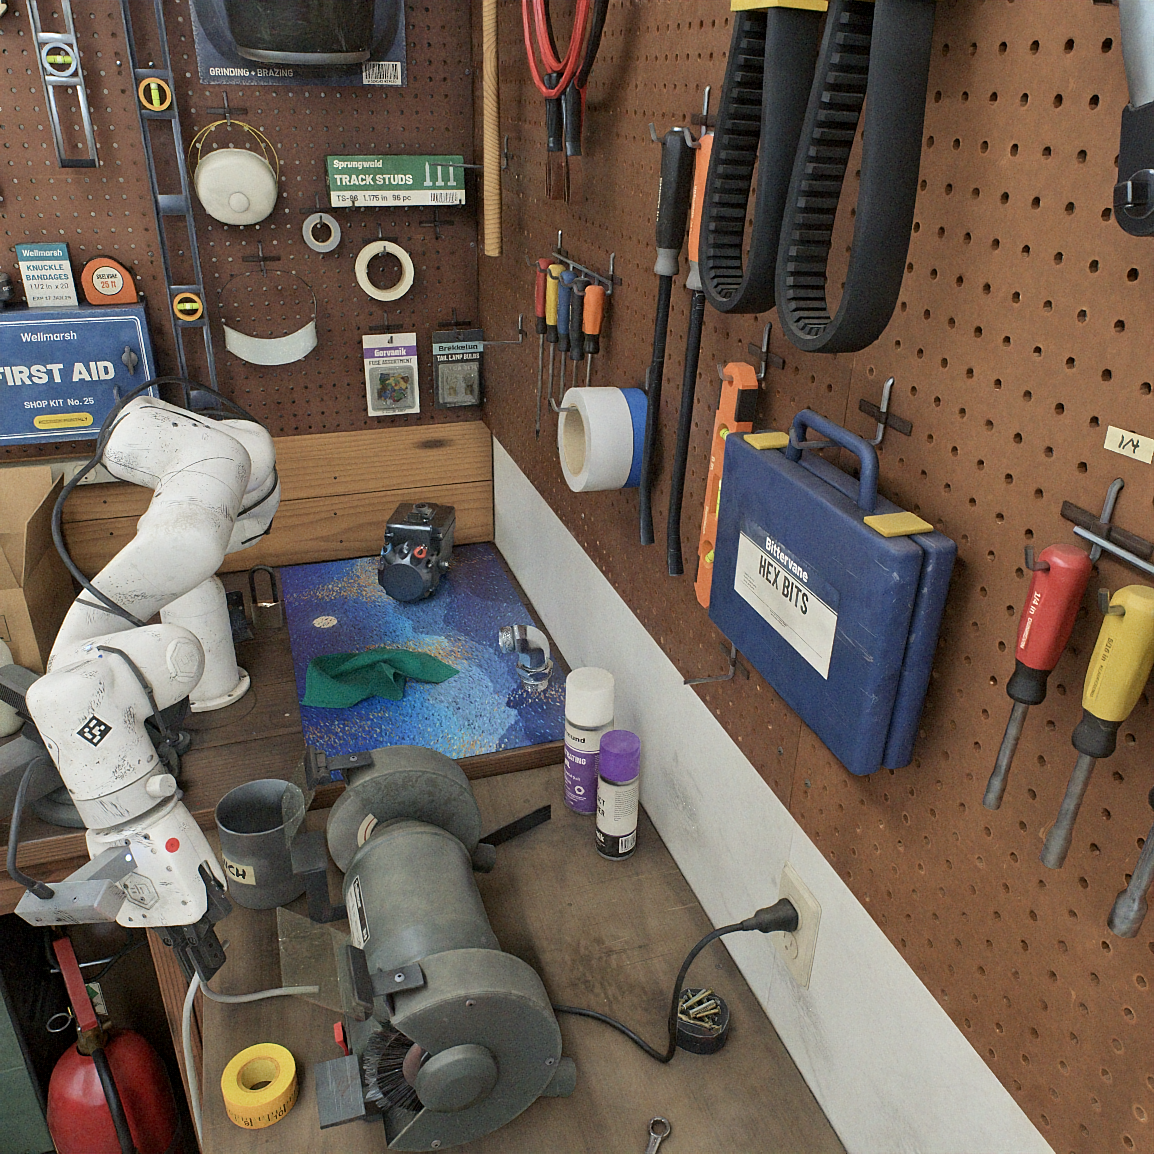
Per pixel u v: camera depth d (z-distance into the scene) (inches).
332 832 42.71
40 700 31.90
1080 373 20.90
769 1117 37.88
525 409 63.90
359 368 72.01
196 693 59.14
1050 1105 24.68
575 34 40.39
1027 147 21.49
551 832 51.97
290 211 66.08
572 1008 41.82
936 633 25.16
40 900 31.66
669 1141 36.95
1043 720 23.22
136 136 61.48
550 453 59.70
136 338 62.98
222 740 56.62
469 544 82.11
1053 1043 24.29
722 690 40.28
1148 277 19.05
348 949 31.79
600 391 42.59
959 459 24.86
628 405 42.34
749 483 30.23
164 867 33.63
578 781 52.35
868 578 24.80
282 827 45.20
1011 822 24.73
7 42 57.47
